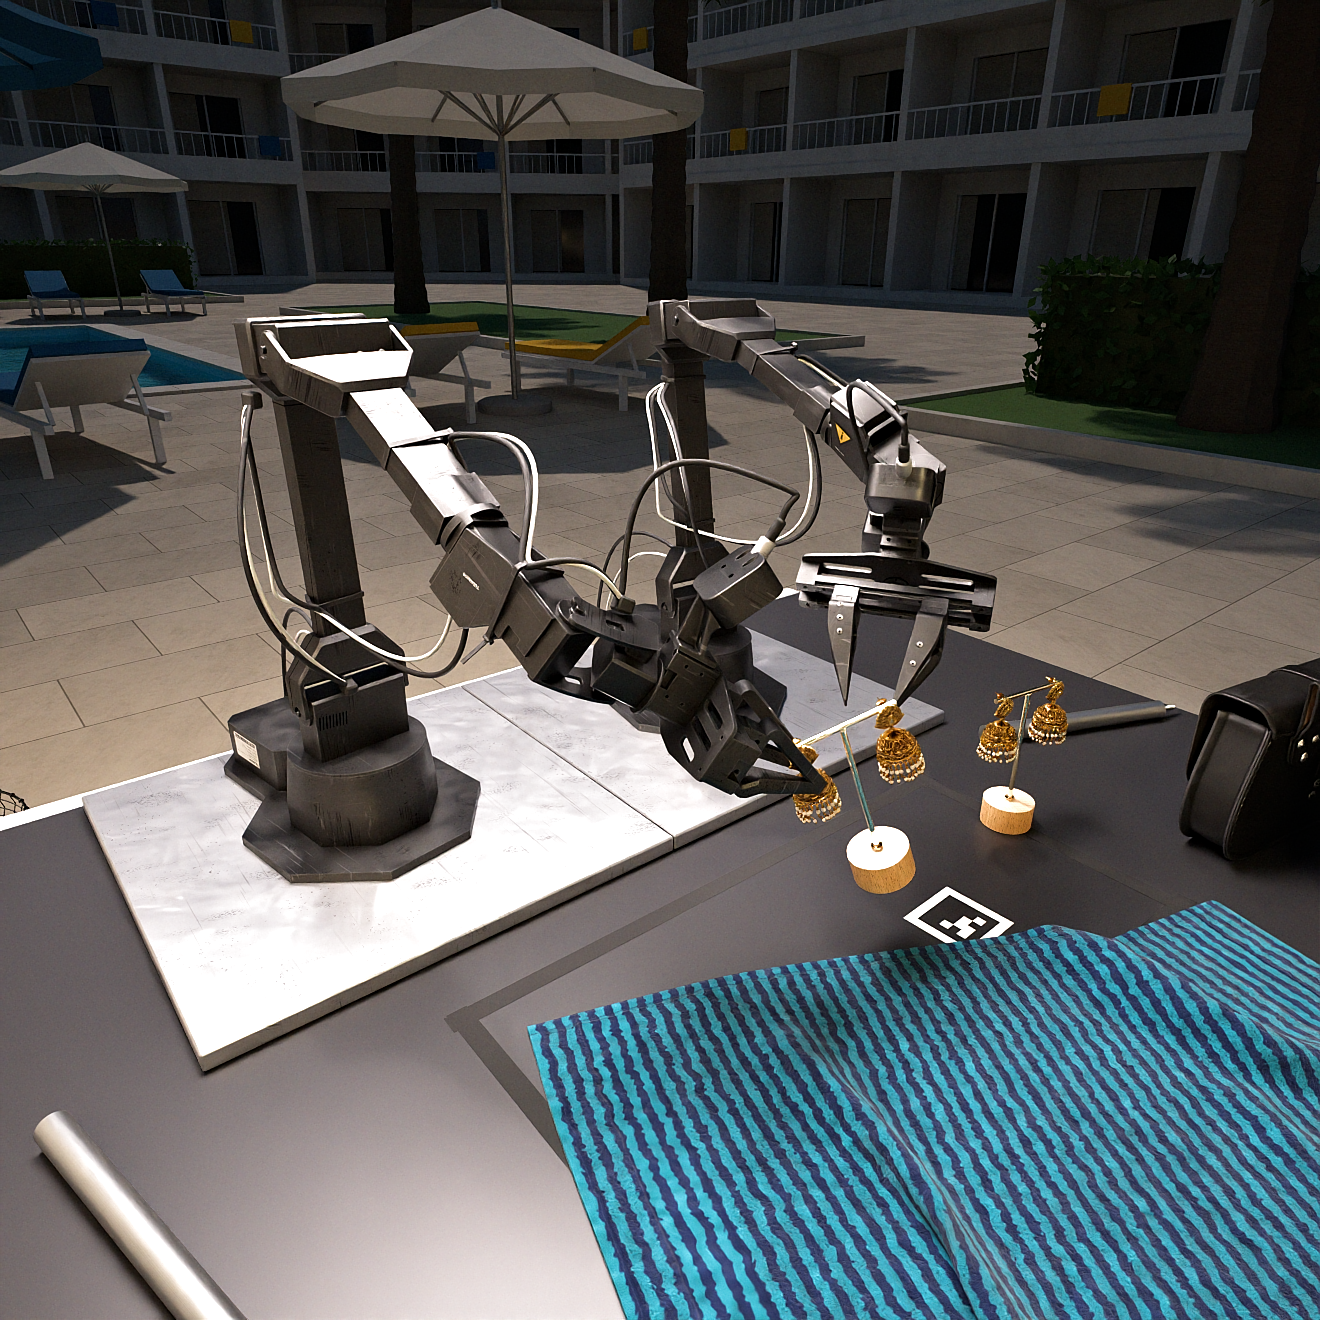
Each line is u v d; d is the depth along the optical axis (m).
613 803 0.922
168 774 0.967
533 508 0.597
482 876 0.815
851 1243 0.530
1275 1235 0.536
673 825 0.888
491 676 1.238
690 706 0.622
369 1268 0.520
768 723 0.619
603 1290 0.509
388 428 0.652
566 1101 0.616
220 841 0.860
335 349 0.690
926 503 0.665
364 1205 0.554
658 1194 0.557
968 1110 0.612
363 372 0.671
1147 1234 0.536
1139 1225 0.541
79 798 0.960
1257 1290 0.508
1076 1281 0.511
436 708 1.108
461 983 0.720
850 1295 0.504
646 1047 0.658
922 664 0.698
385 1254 0.527
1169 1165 0.577
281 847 0.836
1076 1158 0.581
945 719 1.127
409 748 0.853
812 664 1.232
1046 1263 0.520
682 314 0.918
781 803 0.955
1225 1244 0.531
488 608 0.608
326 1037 0.670
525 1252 0.528
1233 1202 0.554
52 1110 0.612
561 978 0.726
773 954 0.752
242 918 0.762
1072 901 0.815
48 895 0.813
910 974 0.726
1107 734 1.095
